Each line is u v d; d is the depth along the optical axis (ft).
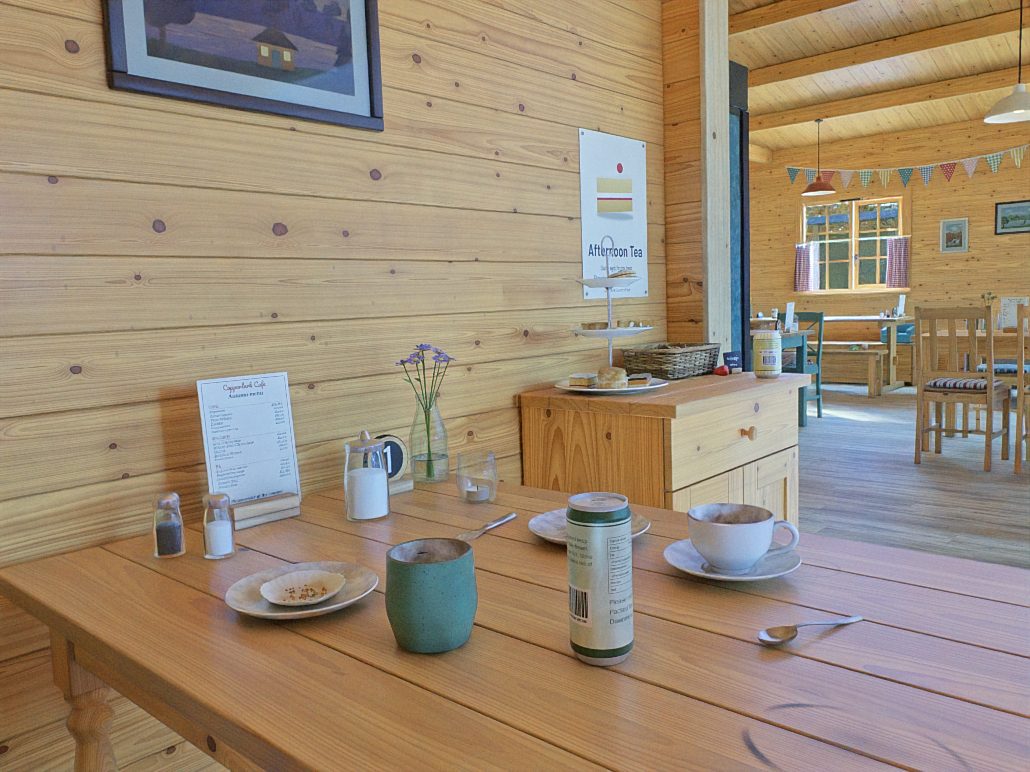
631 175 7.171
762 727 2.004
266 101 4.447
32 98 3.652
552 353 6.466
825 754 1.878
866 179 30.308
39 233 3.696
